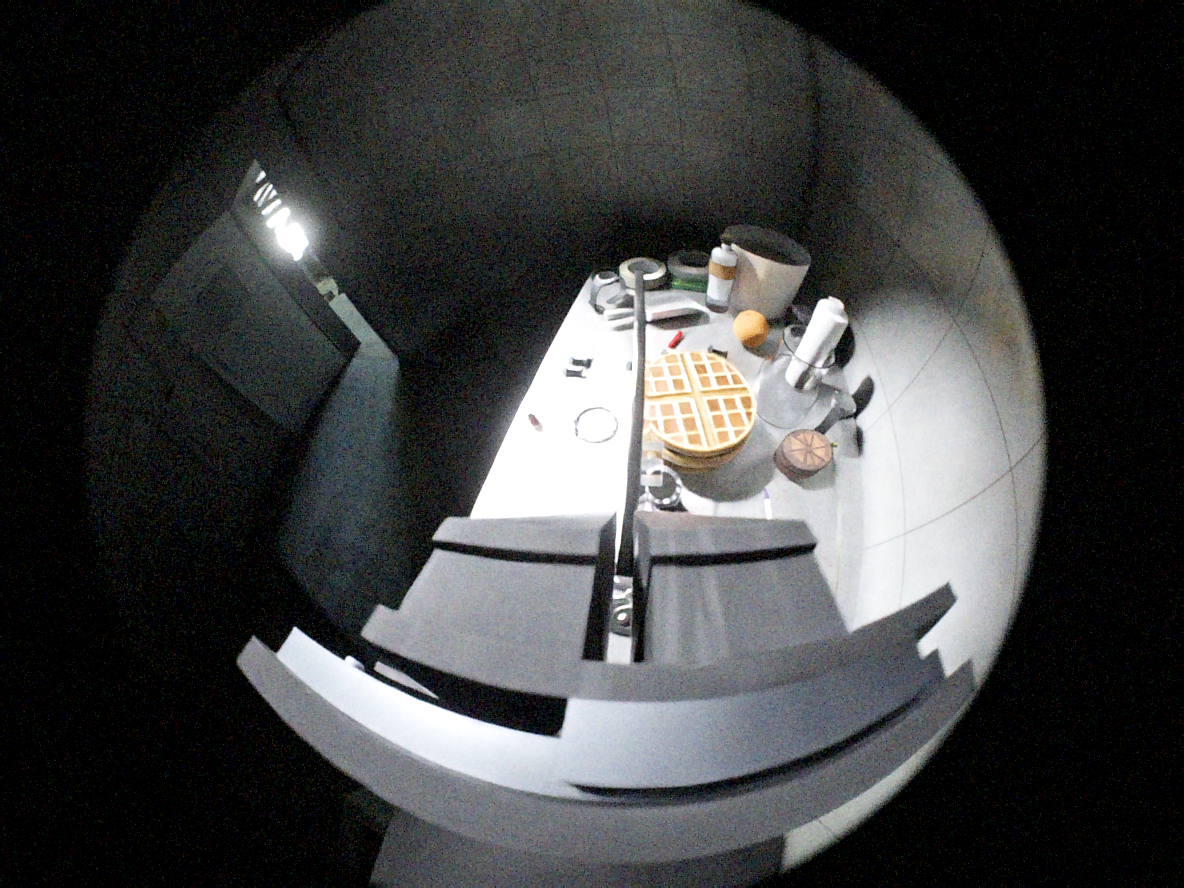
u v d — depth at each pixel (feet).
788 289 1.428
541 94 1.437
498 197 2.715
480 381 5.136
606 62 0.991
